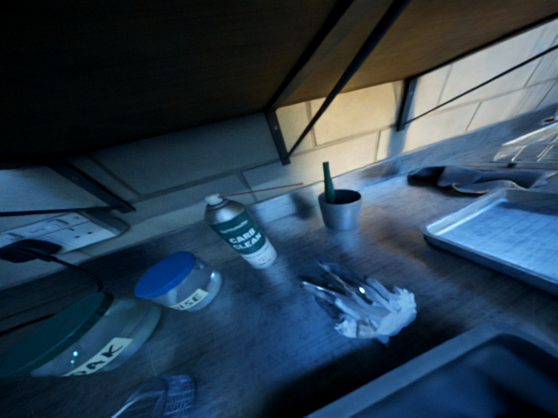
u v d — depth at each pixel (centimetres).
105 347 14.8
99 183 23.7
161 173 25.7
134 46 6.8
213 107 17.0
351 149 36.6
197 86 11.6
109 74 8.0
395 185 40.2
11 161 15.7
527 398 8.9
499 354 10.6
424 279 16.7
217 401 12.2
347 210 23.6
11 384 17.5
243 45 8.6
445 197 29.7
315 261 23.0
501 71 38.1
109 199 24.7
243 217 17.5
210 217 16.0
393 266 19.1
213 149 26.3
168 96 11.9
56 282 28.8
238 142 27.0
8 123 9.8
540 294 13.2
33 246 21.1
